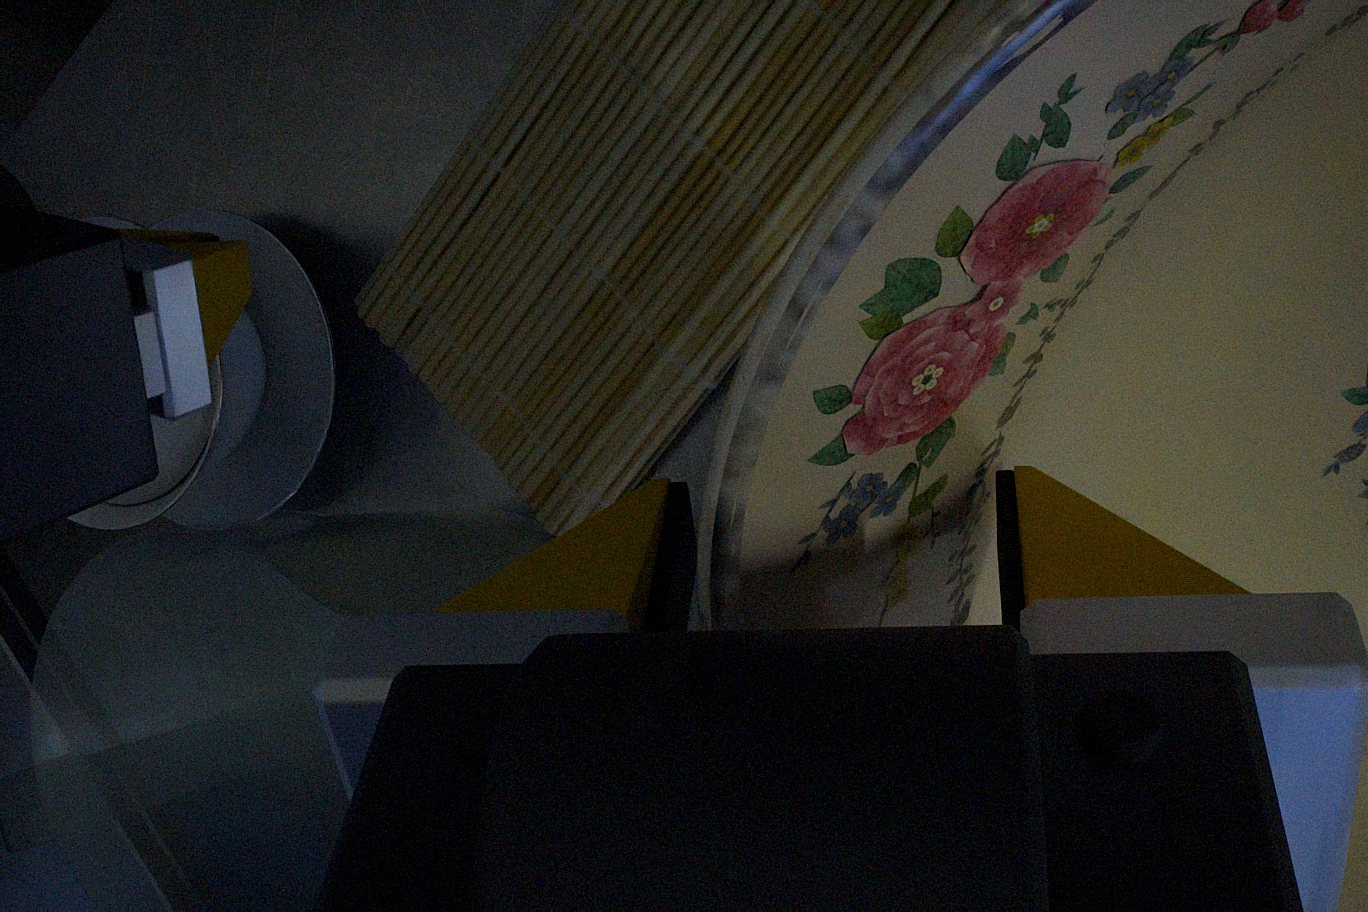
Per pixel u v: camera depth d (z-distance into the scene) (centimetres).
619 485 52.5
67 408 31.2
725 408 15.0
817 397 15.1
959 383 16.3
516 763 10.8
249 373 54.8
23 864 76.8
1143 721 12.5
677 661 11.4
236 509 58.8
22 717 76.2
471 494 56.0
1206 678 13.0
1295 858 15.4
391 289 55.6
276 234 59.1
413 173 56.2
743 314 50.2
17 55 78.8
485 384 54.2
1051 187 14.6
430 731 13.6
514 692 11.3
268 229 59.2
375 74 56.7
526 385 53.7
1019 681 10.8
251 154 59.3
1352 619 14.7
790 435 15.2
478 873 10.5
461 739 13.2
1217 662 13.1
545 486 53.3
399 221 56.6
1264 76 15.6
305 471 56.7
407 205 56.4
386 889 12.3
